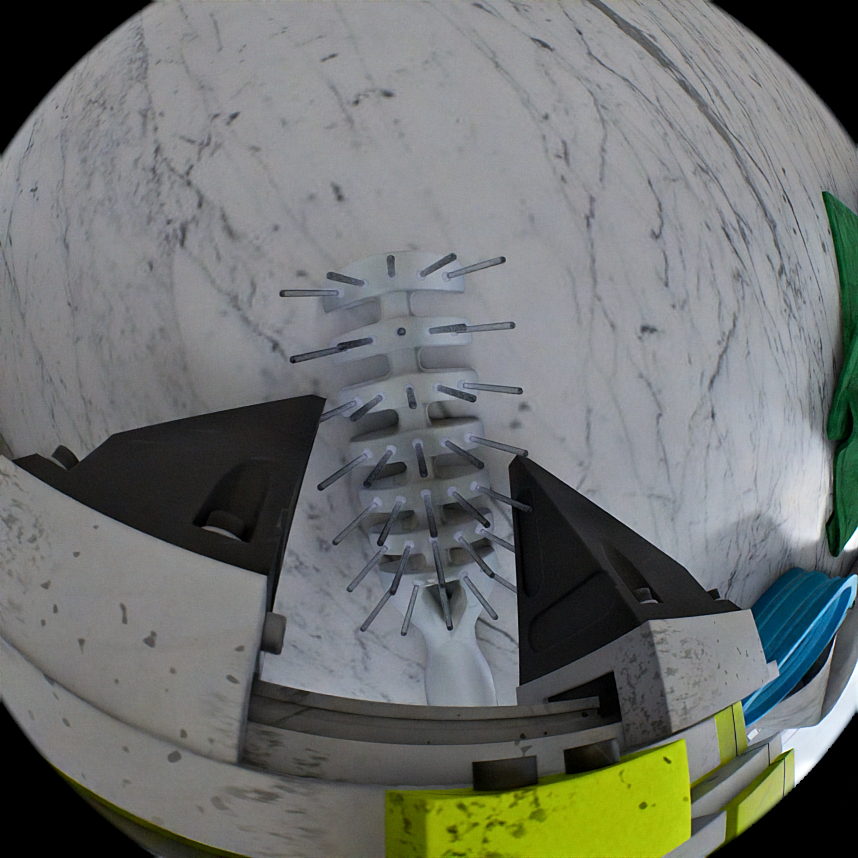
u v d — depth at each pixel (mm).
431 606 117
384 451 101
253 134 83
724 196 98
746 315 111
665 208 99
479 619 131
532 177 95
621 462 120
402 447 100
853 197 96
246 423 67
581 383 112
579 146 93
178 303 94
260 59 74
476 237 99
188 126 78
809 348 119
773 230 103
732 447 125
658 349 112
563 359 110
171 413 102
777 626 128
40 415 95
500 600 129
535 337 107
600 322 108
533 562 87
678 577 68
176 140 79
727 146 92
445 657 126
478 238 99
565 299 105
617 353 111
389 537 109
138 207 83
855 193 95
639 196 98
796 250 106
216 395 103
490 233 99
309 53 76
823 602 107
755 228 102
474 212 97
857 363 109
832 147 85
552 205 98
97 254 85
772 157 93
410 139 89
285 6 65
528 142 92
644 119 90
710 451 124
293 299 98
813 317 115
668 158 94
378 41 77
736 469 128
